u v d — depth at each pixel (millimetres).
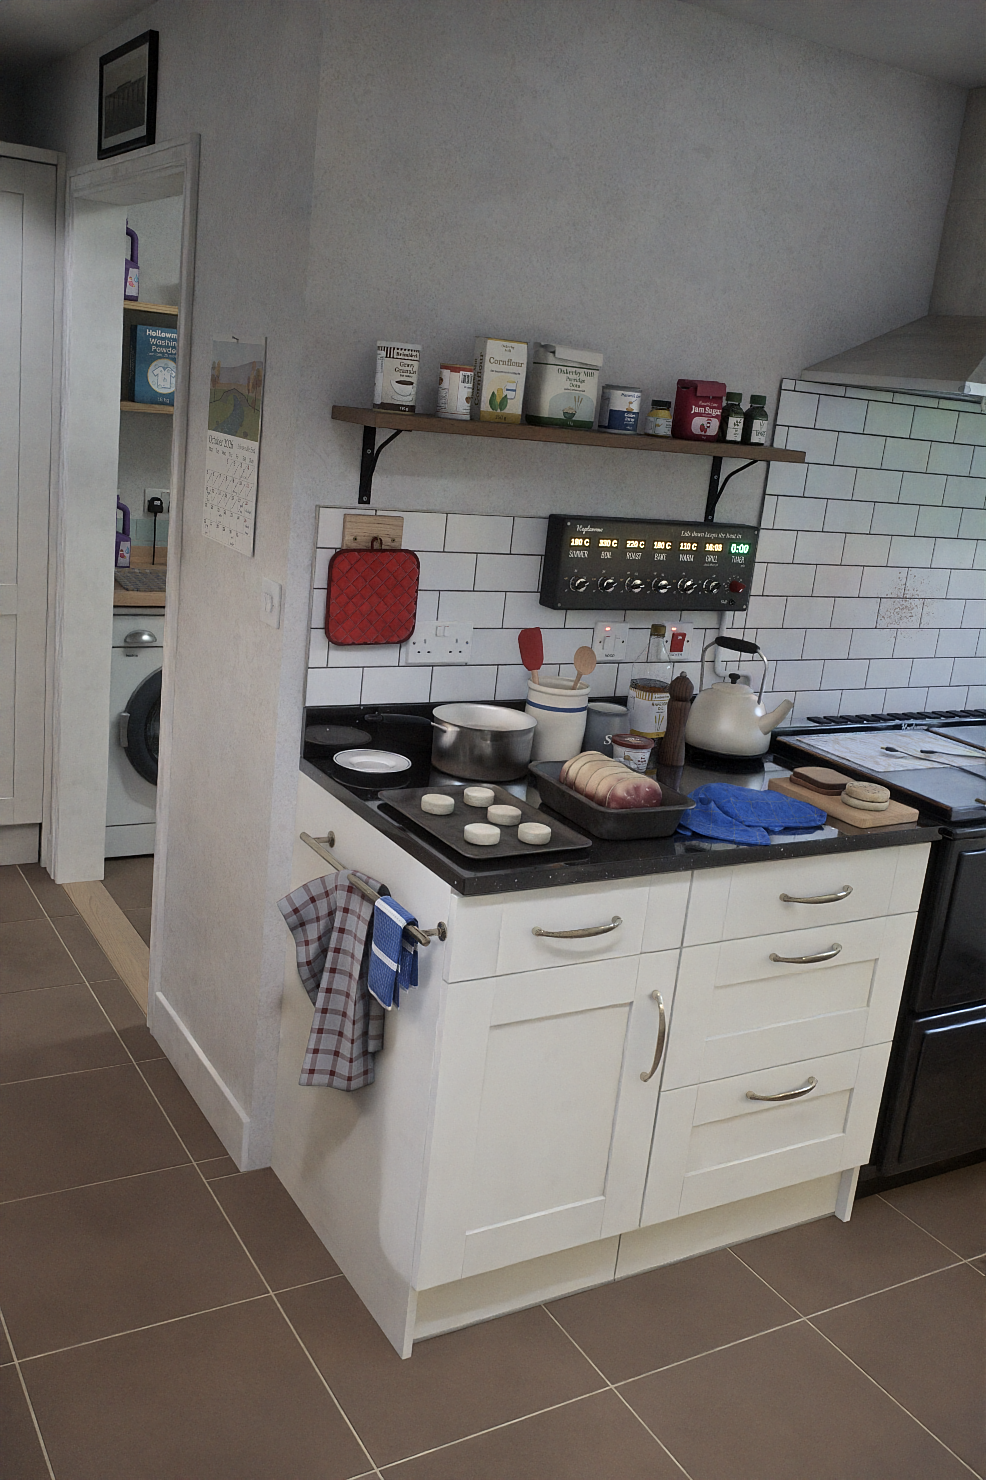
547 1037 2289
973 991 2816
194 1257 2542
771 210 2846
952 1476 2211
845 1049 2691
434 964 2175
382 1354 2345
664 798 2437
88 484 3914
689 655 3048
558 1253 2505
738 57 2705
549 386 2534
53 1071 3129
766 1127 2644
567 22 2501
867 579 3267
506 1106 2284
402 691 2695
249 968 2769
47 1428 2108
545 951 2225
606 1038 2359
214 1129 2956
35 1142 2848
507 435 2454
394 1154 2331
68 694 4049
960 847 2677
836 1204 2895
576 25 2511
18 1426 2105
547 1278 2508
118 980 3610
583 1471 2138
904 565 3318
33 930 3855
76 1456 2061
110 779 4348
